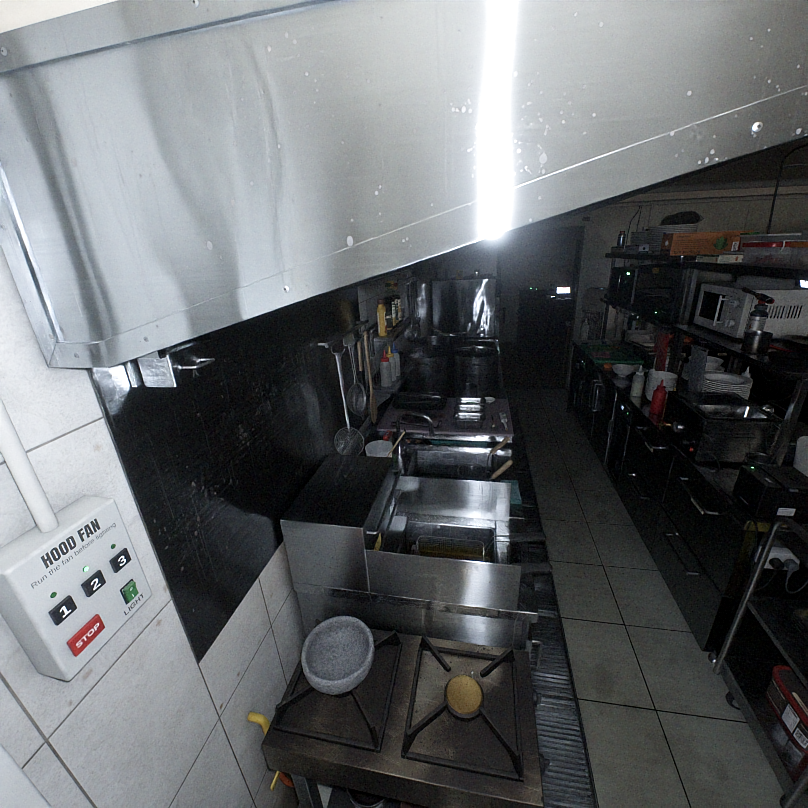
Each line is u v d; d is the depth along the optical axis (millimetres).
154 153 384
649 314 2890
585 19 284
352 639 1042
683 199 4032
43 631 465
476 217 344
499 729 847
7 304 468
